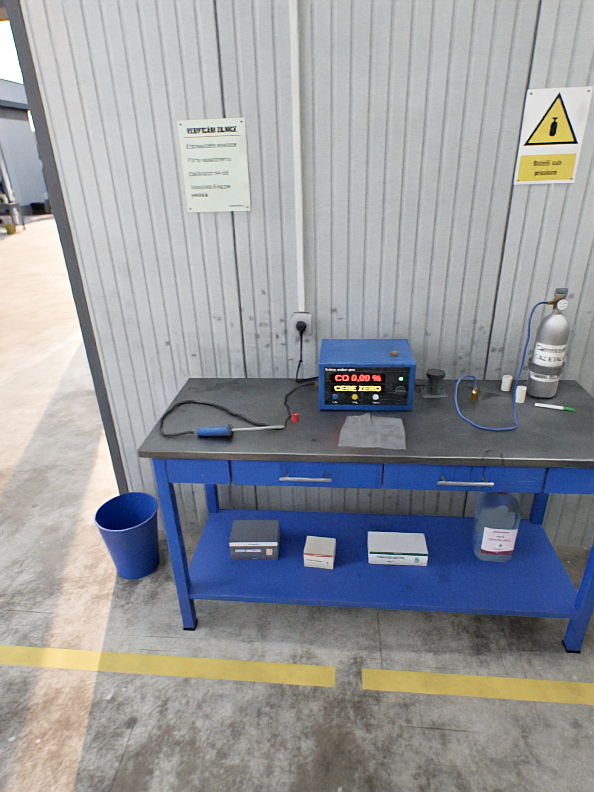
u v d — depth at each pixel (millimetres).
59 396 4127
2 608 2137
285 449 1569
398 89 1612
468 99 1606
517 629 1955
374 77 1604
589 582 1698
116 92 1693
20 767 1564
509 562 2010
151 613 2086
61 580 2272
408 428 1664
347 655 1878
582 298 1849
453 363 2010
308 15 1548
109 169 1805
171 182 1805
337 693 1745
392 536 2074
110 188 1834
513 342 1948
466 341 1964
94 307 2050
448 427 1660
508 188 1709
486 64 1560
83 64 1665
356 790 1475
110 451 2365
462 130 1646
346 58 1588
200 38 1601
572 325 1897
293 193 1782
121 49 1636
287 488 2368
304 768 1533
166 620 2051
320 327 1996
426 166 1703
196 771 1536
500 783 1478
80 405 3955
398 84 1606
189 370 2138
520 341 1944
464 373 2025
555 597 1844
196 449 1588
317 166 1736
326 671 1821
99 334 2102
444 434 1620
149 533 2187
